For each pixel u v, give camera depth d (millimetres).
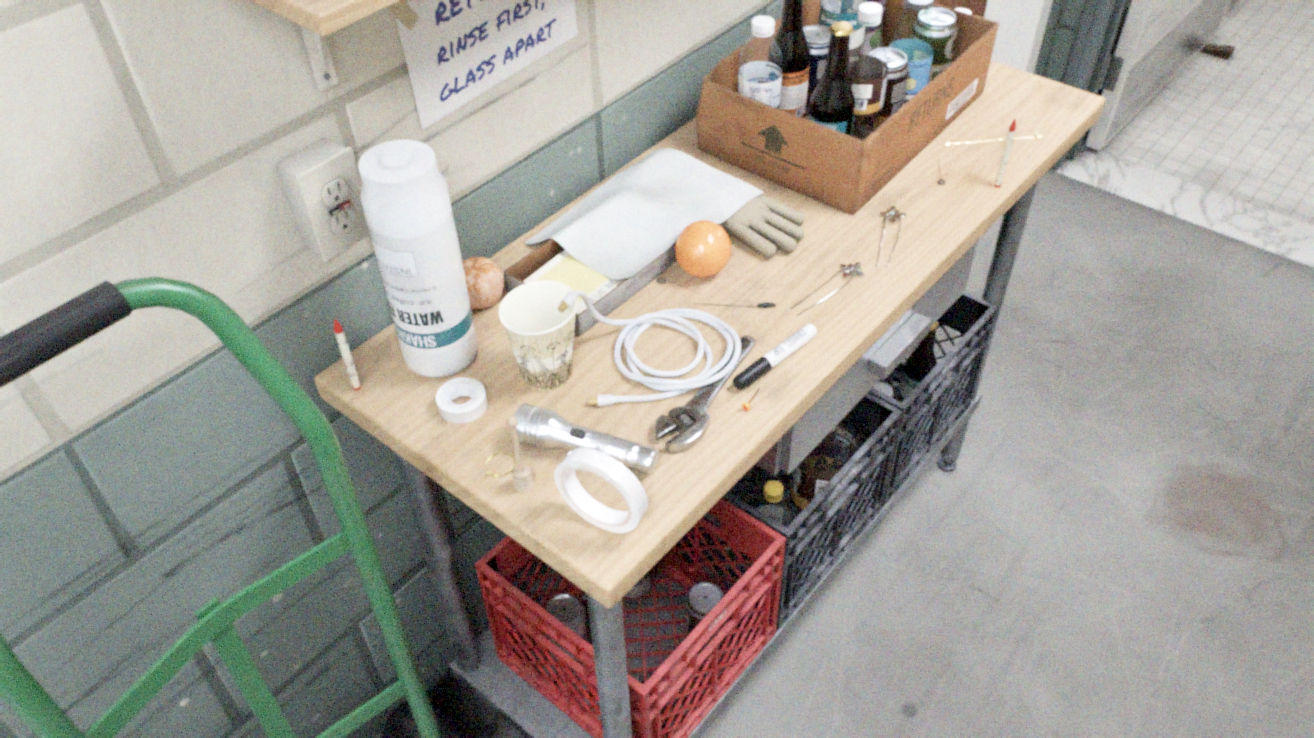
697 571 1824
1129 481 2286
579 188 1551
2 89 886
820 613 2070
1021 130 1626
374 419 1232
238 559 1351
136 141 994
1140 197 2983
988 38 1604
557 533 1112
